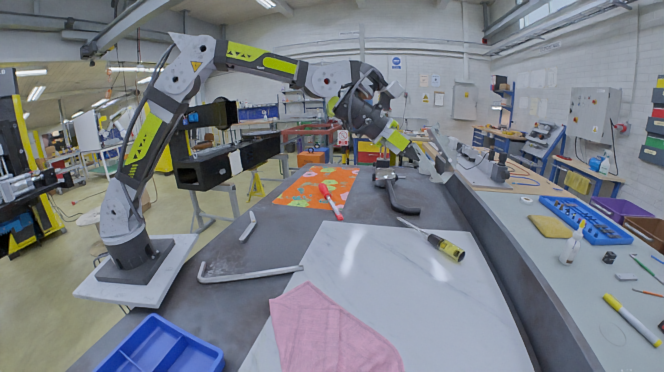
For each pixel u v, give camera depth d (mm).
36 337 604
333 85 355
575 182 1523
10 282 863
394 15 4323
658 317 134
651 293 177
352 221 585
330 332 274
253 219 595
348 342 261
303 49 5046
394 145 351
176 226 2221
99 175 4696
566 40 1692
